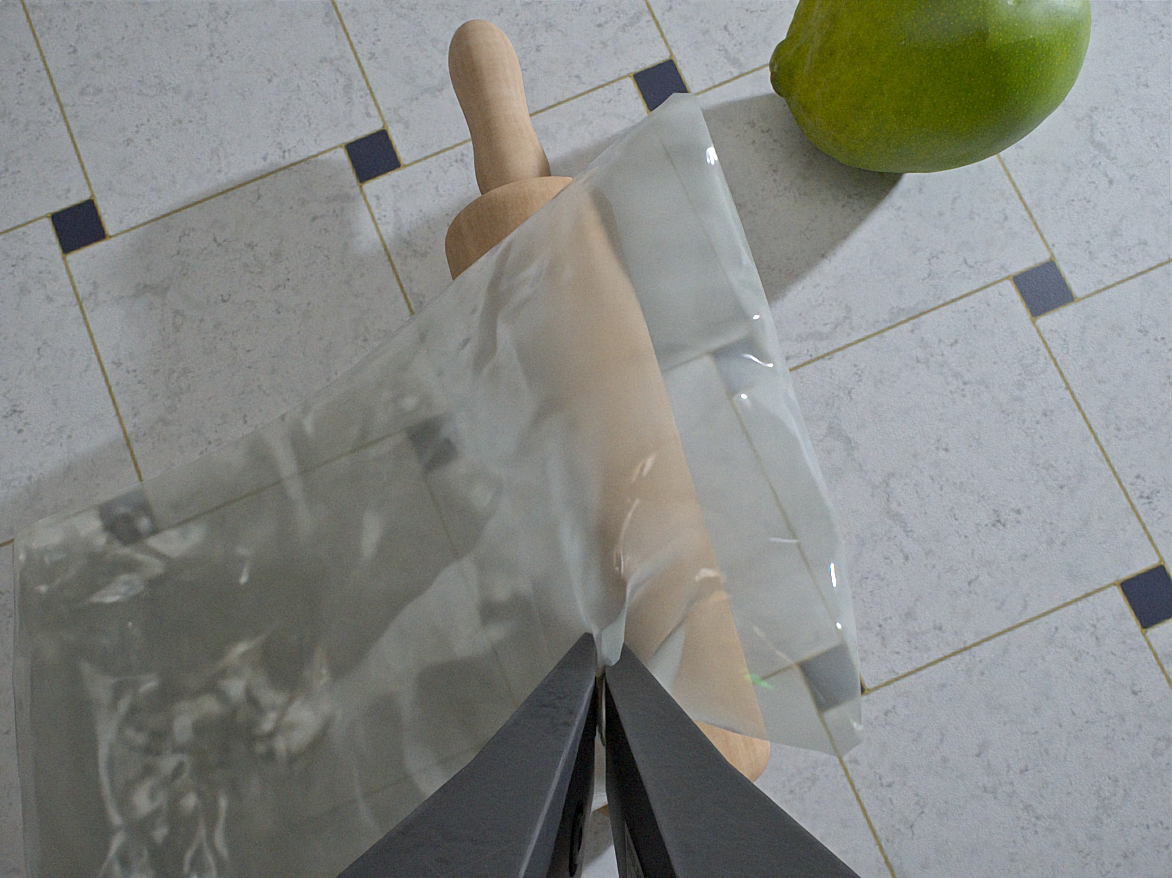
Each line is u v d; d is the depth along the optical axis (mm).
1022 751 196
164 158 224
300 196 221
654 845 78
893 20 169
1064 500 205
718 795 80
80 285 219
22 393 214
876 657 200
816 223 217
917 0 167
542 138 222
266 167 223
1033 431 208
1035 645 200
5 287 219
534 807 78
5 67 228
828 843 194
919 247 216
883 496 206
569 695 101
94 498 210
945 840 194
